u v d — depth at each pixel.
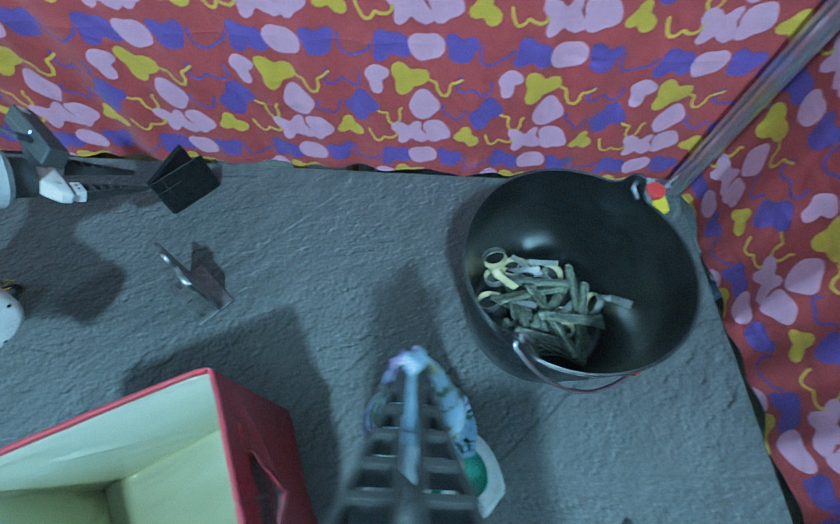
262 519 0.364
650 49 0.626
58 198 0.591
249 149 0.846
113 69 0.682
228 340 0.684
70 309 0.699
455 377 0.670
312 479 0.588
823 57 0.586
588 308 0.737
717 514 0.588
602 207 0.638
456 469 0.145
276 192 0.843
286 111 0.753
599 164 0.854
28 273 0.729
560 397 0.661
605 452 0.623
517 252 0.760
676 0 0.560
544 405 0.653
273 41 0.637
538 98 0.710
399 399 0.174
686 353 0.707
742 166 0.735
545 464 0.611
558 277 0.755
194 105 0.740
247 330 0.694
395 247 0.789
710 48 0.620
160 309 0.706
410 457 0.307
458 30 0.606
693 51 0.623
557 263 0.737
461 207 0.844
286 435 0.562
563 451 0.621
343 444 0.613
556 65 0.658
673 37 0.602
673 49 0.618
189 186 0.788
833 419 0.544
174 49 0.641
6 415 0.613
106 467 0.483
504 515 0.576
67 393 0.632
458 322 0.718
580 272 0.749
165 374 0.652
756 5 0.567
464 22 0.594
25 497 0.440
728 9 0.567
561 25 0.592
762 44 0.617
